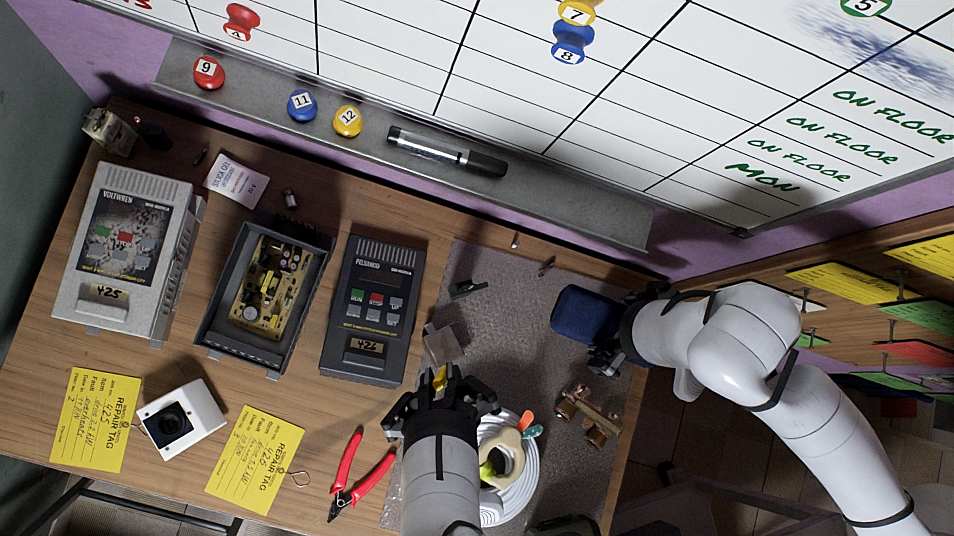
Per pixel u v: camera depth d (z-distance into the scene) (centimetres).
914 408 199.7
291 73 71.5
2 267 96.0
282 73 76.7
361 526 97.0
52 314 81.6
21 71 85.4
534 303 106.2
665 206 78.3
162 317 88.2
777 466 199.3
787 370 57.8
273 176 100.3
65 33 82.6
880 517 61.0
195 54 70.5
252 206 98.5
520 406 103.8
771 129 56.1
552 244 108.0
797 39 44.2
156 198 85.7
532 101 63.5
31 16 80.2
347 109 70.8
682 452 193.7
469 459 63.1
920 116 48.3
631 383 107.9
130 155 95.7
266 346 93.3
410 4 53.3
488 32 54.2
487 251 105.6
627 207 78.5
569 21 46.0
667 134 62.2
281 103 71.7
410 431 67.3
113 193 84.6
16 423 89.5
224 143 99.4
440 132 74.9
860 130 52.3
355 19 57.9
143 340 94.0
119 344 93.3
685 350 66.5
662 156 66.9
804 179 62.9
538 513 102.5
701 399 196.8
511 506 96.0
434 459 61.5
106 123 88.4
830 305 95.8
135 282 83.9
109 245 83.8
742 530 194.7
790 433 60.3
